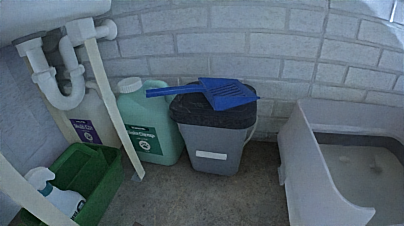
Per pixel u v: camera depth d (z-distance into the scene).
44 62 0.290
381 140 0.503
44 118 0.499
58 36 0.544
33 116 0.453
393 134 0.464
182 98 0.458
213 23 0.456
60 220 0.231
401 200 0.327
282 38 0.445
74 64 0.377
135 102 0.480
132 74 0.599
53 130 0.540
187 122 0.405
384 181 0.392
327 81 0.487
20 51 0.310
